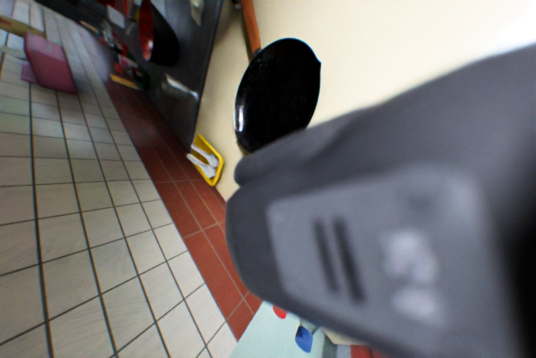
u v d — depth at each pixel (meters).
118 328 0.191
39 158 0.279
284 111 0.267
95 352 0.168
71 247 0.220
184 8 0.398
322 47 0.211
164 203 0.374
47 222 0.223
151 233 0.304
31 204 0.227
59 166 0.291
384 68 0.174
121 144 0.434
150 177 0.408
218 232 0.408
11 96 0.334
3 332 0.143
